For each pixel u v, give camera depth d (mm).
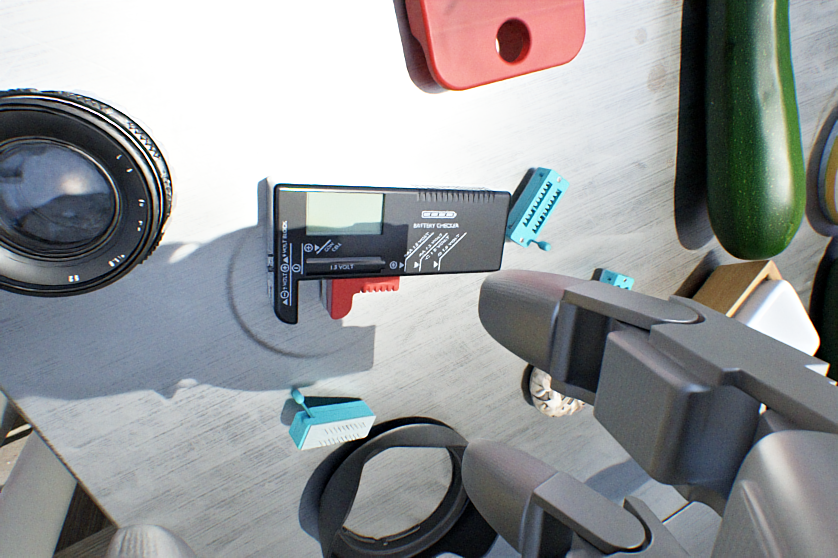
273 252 197
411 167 234
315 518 279
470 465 150
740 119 265
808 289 410
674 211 315
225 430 239
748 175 272
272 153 207
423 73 221
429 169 238
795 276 396
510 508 135
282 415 249
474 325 280
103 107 142
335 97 210
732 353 83
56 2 164
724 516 60
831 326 412
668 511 435
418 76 221
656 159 295
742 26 248
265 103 199
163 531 79
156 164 149
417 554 306
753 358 82
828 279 405
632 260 314
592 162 276
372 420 255
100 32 171
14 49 164
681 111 290
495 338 134
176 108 188
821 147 355
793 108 262
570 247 290
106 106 155
